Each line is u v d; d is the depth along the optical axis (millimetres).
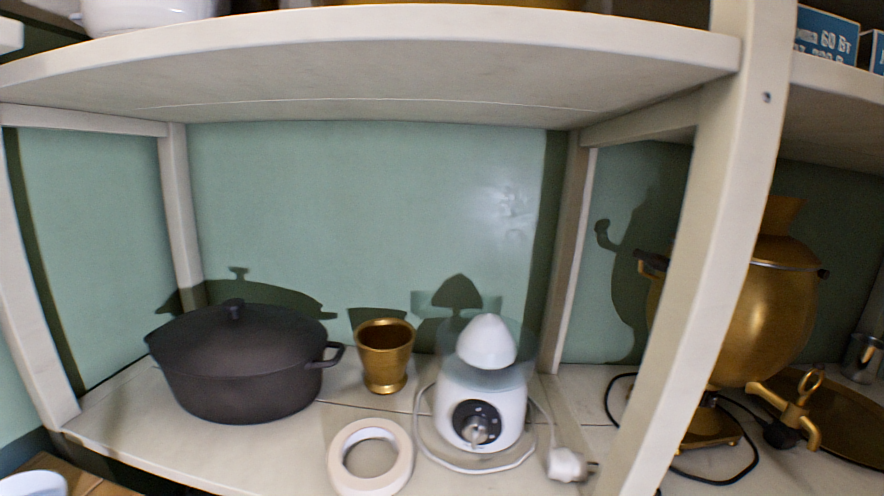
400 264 574
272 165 545
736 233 183
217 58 201
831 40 183
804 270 268
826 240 491
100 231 426
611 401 484
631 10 434
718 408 417
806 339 289
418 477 344
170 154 512
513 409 373
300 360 400
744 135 168
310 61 217
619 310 563
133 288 493
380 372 468
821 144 303
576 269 508
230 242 592
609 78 215
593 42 167
